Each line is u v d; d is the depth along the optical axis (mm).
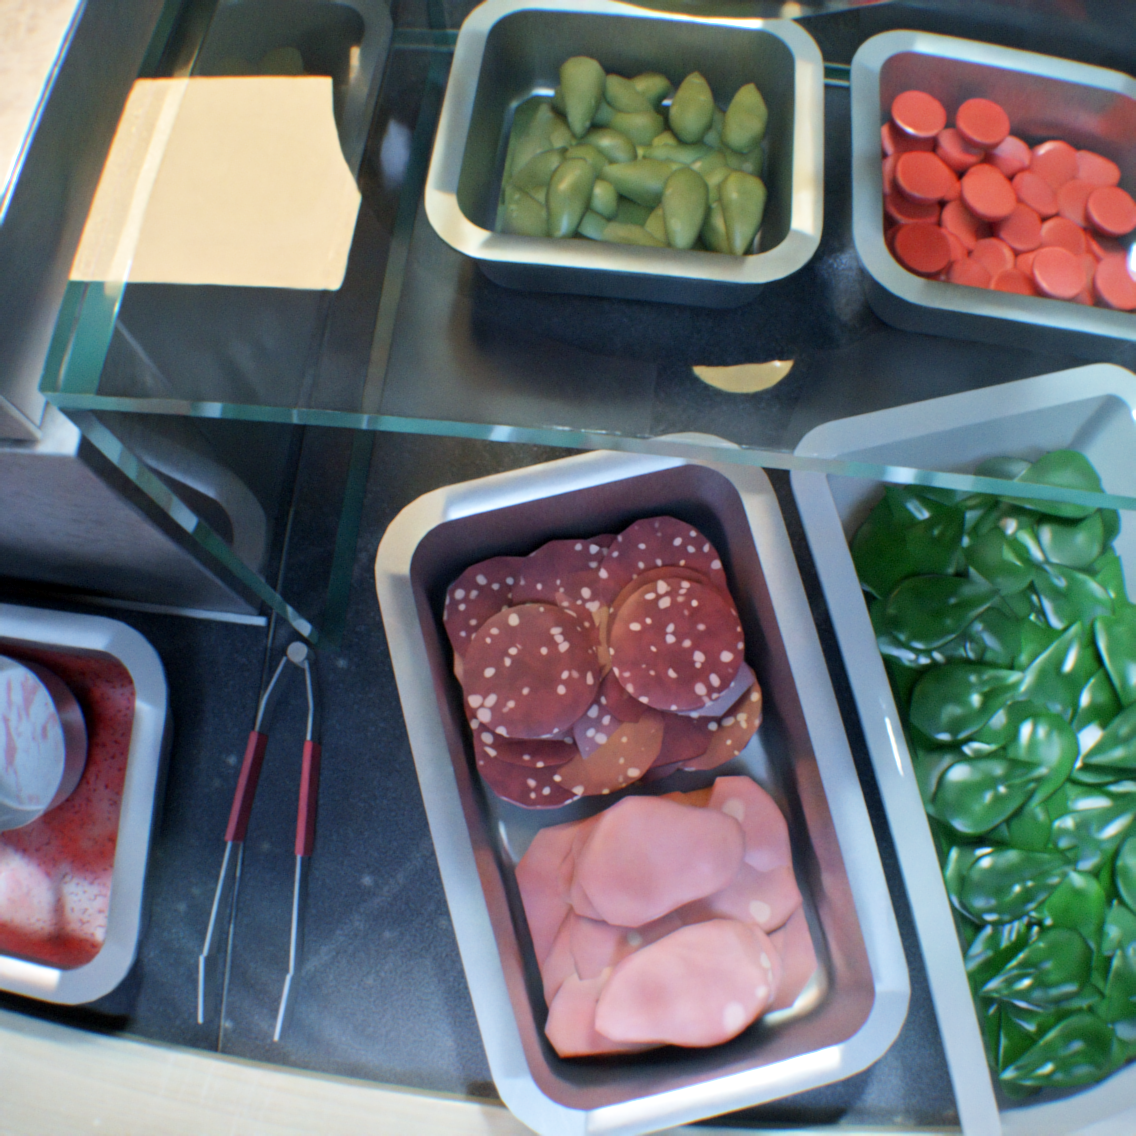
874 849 443
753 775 514
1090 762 474
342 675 528
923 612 490
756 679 517
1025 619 501
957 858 474
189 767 518
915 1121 474
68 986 430
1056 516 507
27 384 313
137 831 447
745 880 481
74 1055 465
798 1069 422
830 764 452
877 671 460
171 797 514
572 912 484
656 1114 418
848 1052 423
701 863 459
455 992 492
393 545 475
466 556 519
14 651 495
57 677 499
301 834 490
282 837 510
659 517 519
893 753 452
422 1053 486
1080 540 502
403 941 498
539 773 494
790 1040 452
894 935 434
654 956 451
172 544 418
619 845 465
